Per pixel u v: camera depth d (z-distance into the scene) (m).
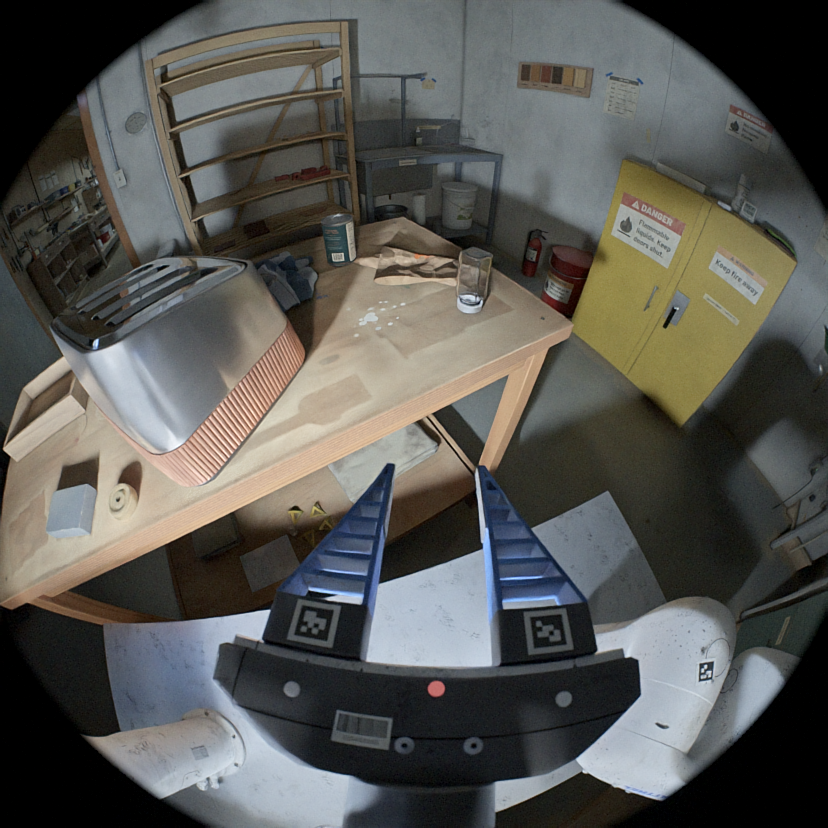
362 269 0.639
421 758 0.060
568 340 1.826
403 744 0.063
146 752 0.126
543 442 1.385
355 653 0.095
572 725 0.063
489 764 0.056
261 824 0.168
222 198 1.578
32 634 0.582
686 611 0.162
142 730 0.161
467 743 0.063
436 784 0.052
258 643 0.097
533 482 1.267
